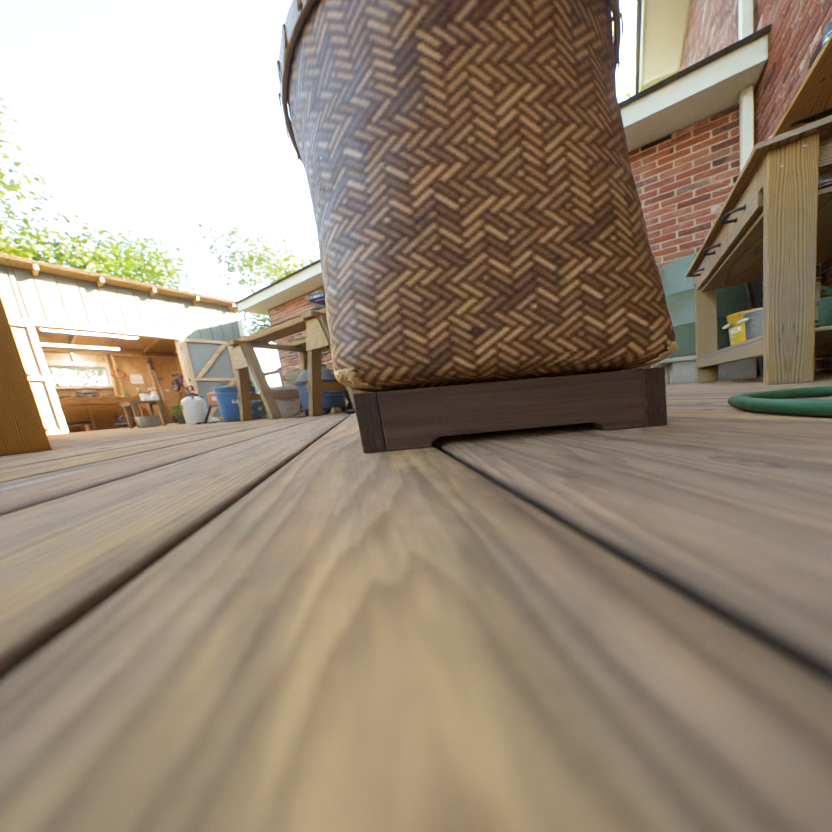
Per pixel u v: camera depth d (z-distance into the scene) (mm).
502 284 255
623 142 269
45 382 4021
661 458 179
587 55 244
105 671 58
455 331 259
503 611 65
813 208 787
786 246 824
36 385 3976
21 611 81
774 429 234
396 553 94
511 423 292
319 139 272
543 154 242
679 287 2008
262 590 80
